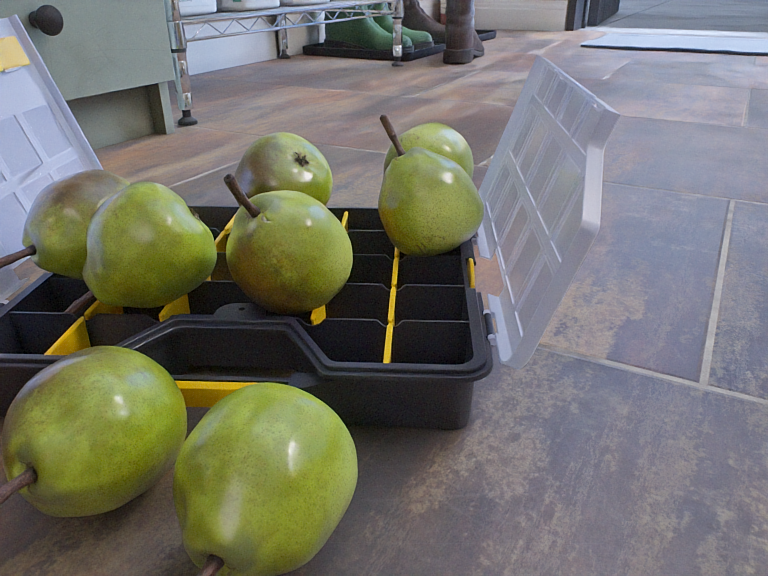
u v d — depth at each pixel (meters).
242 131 1.015
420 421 0.355
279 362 0.401
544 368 0.413
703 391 0.390
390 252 0.521
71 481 0.260
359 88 1.364
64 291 0.442
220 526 0.232
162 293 0.383
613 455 0.340
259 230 0.357
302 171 0.482
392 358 0.393
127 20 0.869
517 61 1.728
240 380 0.344
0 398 0.364
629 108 1.155
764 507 0.306
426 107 1.176
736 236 0.611
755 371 0.409
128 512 0.306
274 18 1.792
